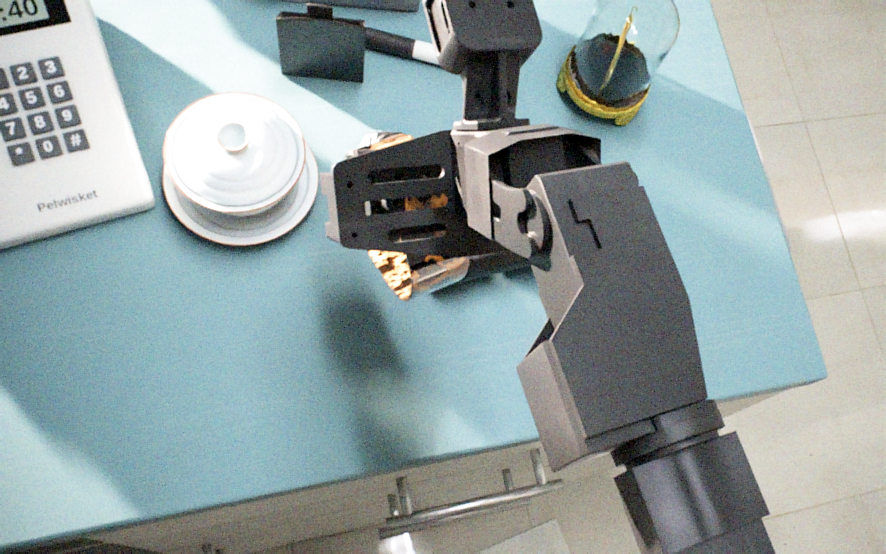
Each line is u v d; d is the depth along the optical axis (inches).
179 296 28.85
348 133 32.05
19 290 27.80
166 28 31.75
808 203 78.19
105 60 28.84
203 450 27.52
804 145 80.12
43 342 27.47
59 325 27.73
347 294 30.14
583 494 65.36
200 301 28.95
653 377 13.47
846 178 80.00
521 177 15.95
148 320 28.39
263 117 28.33
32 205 27.78
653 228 14.56
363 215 17.37
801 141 80.18
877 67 85.03
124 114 28.95
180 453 27.34
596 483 65.85
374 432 28.88
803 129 80.67
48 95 28.12
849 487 70.38
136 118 30.43
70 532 26.00
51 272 28.19
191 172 27.39
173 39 31.67
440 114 33.14
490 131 16.56
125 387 27.59
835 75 83.54
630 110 33.83
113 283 28.51
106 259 28.70
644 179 34.25
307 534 51.53
